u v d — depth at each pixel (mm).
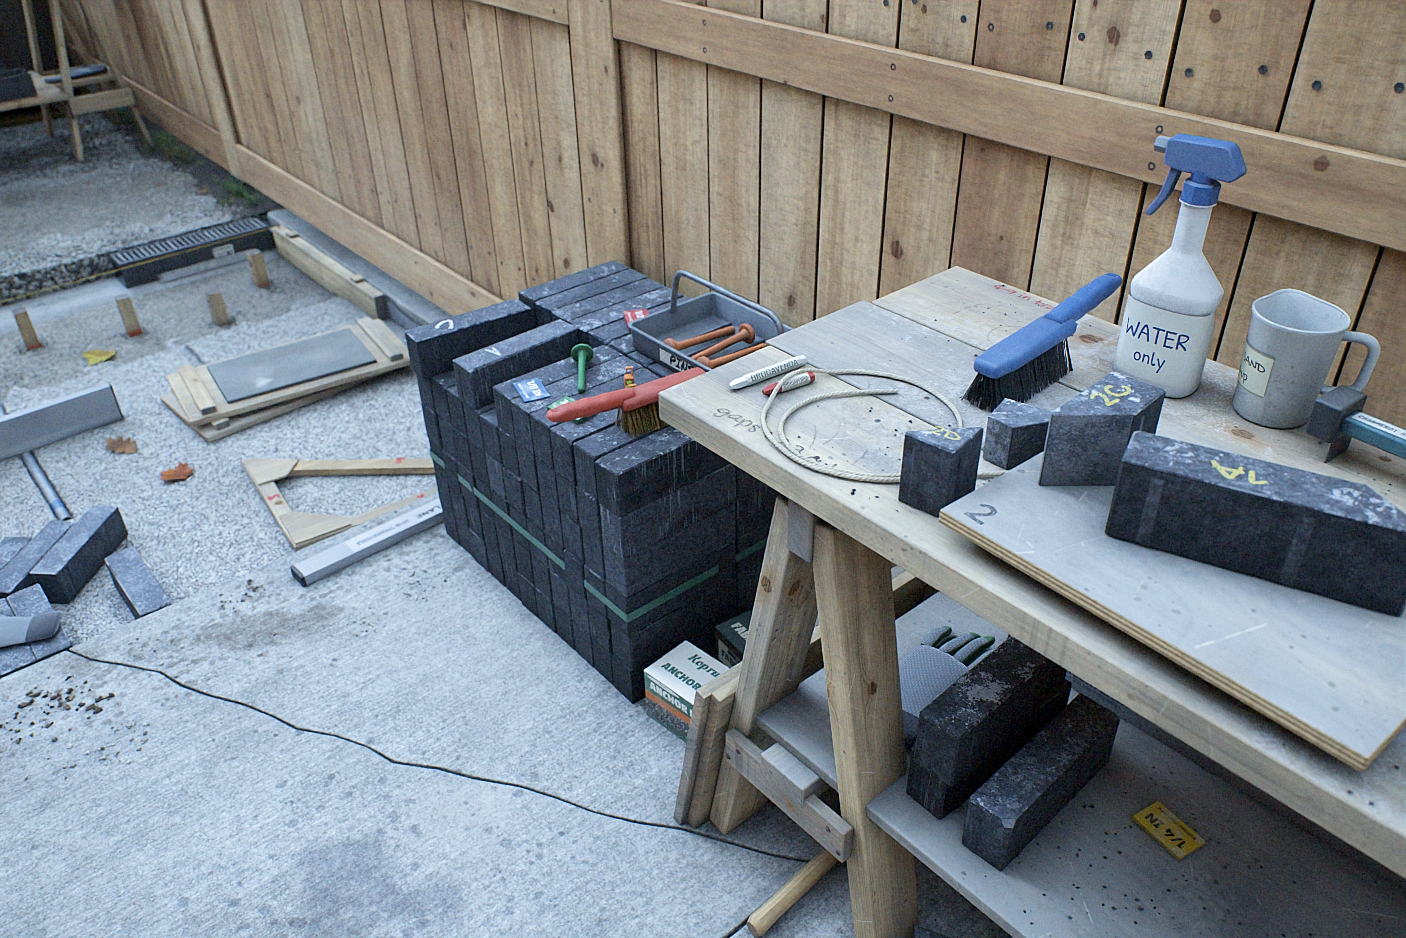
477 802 1730
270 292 3624
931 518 1070
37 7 4858
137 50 4583
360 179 3276
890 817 1324
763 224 1953
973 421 1219
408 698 1919
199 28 3828
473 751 1815
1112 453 1025
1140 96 1332
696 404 1262
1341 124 1173
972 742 1245
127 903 1590
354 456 2731
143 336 3367
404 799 1737
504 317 2093
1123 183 1392
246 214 3925
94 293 3601
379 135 3059
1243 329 1342
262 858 1650
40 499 2600
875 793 1347
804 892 1555
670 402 1274
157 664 2002
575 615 1946
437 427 2121
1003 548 972
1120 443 1019
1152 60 1305
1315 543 887
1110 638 924
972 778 1324
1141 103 1326
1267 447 1163
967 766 1267
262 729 1867
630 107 2125
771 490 1894
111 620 2233
